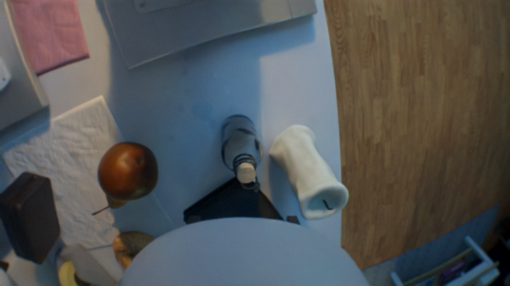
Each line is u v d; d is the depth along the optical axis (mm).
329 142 311
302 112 291
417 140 1210
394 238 1547
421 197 1404
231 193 305
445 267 1643
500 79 1091
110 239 353
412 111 1132
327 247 60
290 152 260
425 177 1333
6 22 197
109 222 338
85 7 219
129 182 234
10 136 268
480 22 938
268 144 305
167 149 297
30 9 208
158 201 327
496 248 1931
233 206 304
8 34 203
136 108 272
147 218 339
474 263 1943
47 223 296
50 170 295
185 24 227
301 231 65
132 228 345
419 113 1141
